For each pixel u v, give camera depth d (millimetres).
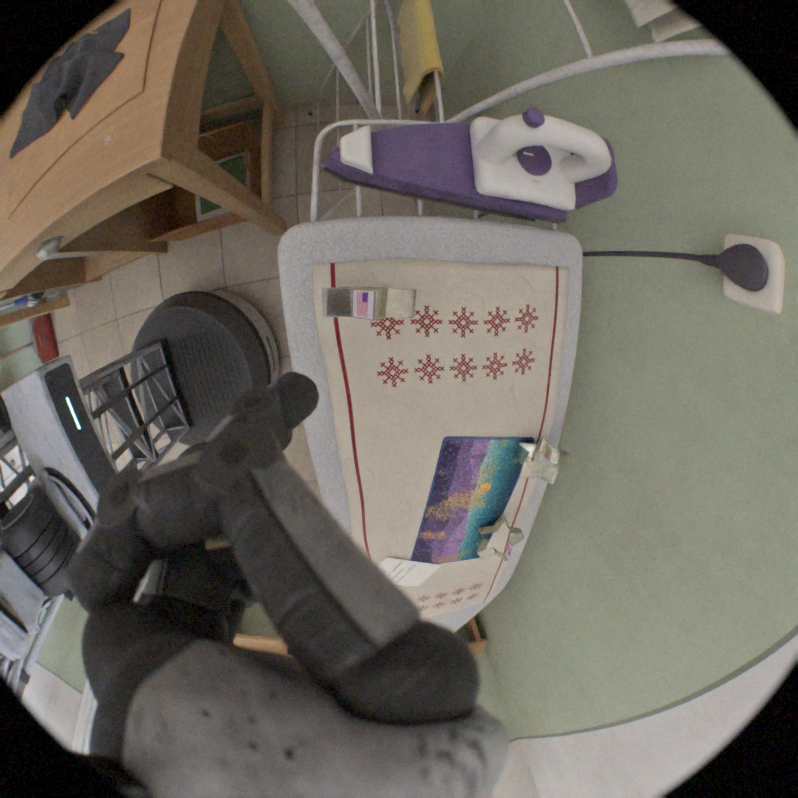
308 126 773
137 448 626
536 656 513
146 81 103
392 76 571
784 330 81
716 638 97
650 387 284
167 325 738
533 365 345
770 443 104
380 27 317
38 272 415
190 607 55
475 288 295
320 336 292
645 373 290
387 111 787
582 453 440
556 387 365
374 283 279
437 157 218
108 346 949
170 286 933
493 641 811
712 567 150
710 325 177
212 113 532
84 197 153
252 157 658
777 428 96
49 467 222
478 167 210
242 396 130
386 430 349
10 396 163
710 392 188
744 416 141
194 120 235
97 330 901
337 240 256
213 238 900
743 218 91
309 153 830
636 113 149
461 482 401
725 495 158
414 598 535
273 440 66
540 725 383
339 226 251
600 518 384
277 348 1133
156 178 240
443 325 308
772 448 101
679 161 135
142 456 639
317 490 1451
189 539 56
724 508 156
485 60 361
